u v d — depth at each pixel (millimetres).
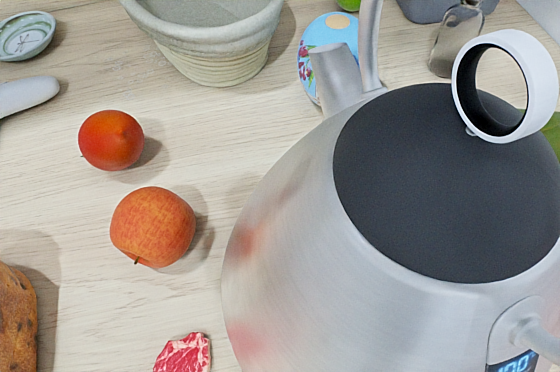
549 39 419
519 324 117
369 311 128
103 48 453
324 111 208
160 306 280
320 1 479
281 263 157
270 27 334
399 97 135
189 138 367
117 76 423
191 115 383
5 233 321
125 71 427
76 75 429
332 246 133
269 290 167
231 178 339
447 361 127
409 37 432
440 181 110
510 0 463
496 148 112
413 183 113
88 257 305
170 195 271
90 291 289
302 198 149
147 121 382
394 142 121
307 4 477
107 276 295
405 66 405
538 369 146
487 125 106
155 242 251
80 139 302
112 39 461
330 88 200
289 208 157
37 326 272
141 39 457
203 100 394
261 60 399
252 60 373
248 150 355
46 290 291
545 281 119
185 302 281
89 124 298
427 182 112
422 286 116
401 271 118
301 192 151
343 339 139
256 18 314
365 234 123
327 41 293
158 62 432
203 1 477
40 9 499
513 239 108
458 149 112
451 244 109
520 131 92
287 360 168
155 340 267
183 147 361
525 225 108
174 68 424
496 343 121
